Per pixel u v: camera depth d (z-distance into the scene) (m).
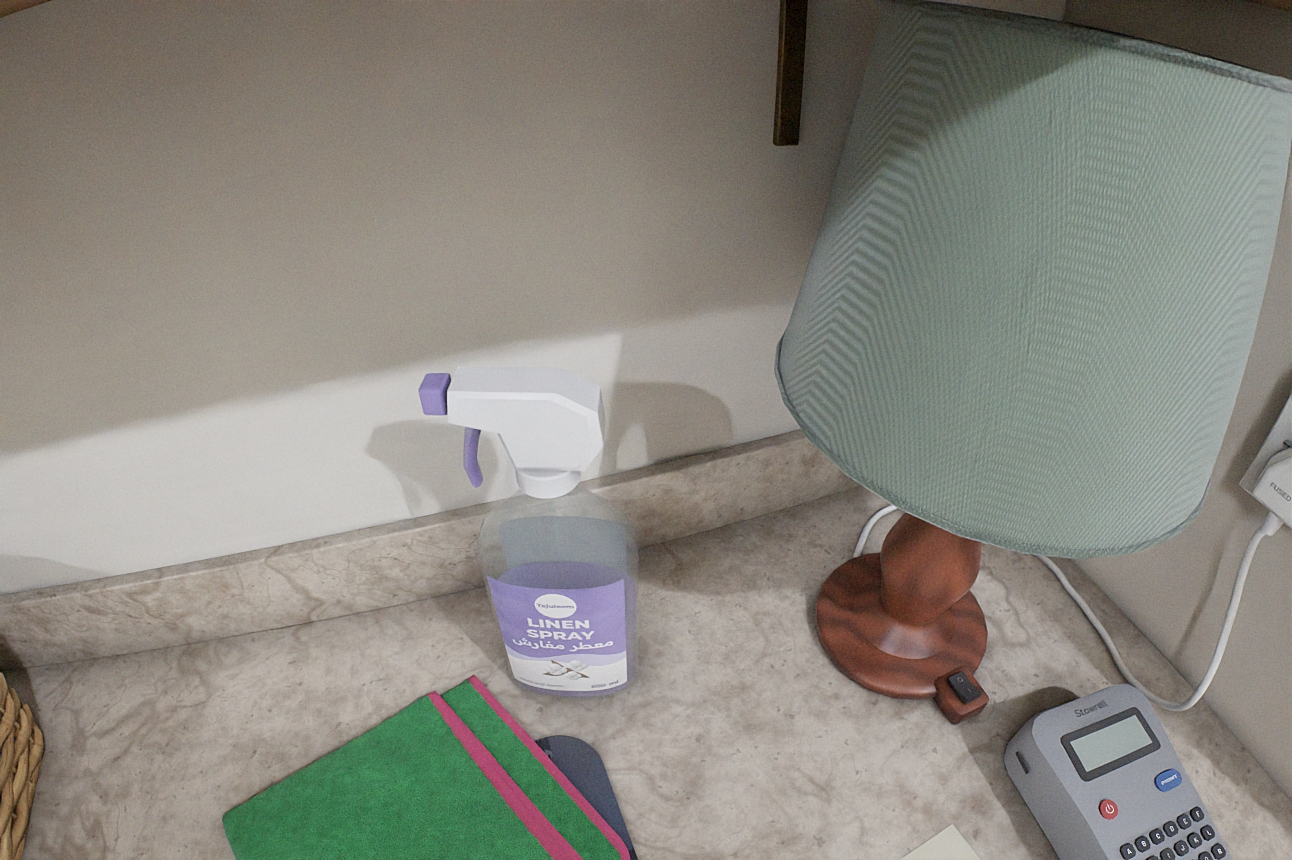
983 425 0.230
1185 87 0.154
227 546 0.436
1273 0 0.214
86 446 0.358
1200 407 0.202
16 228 0.276
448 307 0.391
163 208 0.303
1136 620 0.432
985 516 0.241
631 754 0.392
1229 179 0.163
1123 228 0.180
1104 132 0.172
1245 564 0.301
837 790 0.361
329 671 0.443
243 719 0.405
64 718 0.385
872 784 0.362
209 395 0.370
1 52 0.228
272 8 0.269
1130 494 0.218
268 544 0.447
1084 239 0.188
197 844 0.325
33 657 0.413
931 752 0.374
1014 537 0.238
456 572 0.493
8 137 0.251
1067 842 0.290
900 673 0.413
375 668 0.447
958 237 0.217
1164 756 0.297
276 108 0.297
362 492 0.447
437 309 0.389
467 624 0.481
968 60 0.196
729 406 0.506
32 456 0.347
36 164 0.264
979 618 0.444
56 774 0.347
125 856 0.309
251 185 0.314
